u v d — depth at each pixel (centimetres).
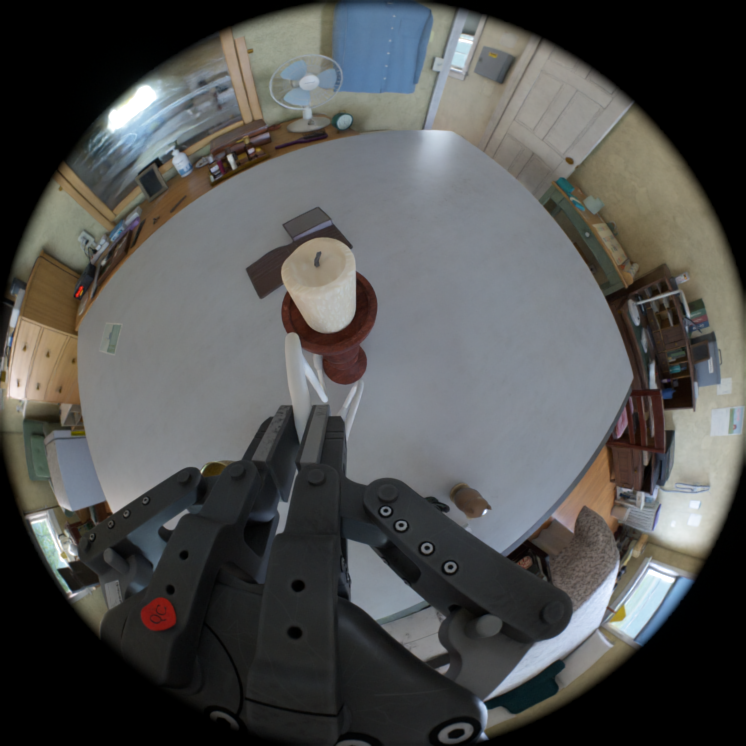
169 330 35.9
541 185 102.3
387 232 42.1
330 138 54.0
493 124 89.7
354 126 77.5
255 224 40.4
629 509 107.3
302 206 41.7
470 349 40.2
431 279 41.3
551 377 41.2
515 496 37.4
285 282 9.9
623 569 68.7
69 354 38.7
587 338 44.1
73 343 39.0
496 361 40.4
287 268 10.0
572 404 41.1
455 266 42.3
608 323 46.4
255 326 37.6
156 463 32.1
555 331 42.9
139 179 31.0
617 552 49.5
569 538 94.8
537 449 39.0
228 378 36.1
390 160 46.3
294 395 8.6
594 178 61.8
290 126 52.1
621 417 86.9
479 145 121.8
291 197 42.0
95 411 30.4
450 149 50.4
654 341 70.7
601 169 49.9
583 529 83.1
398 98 60.3
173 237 38.6
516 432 39.0
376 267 40.7
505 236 45.3
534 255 45.5
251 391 36.2
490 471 37.7
